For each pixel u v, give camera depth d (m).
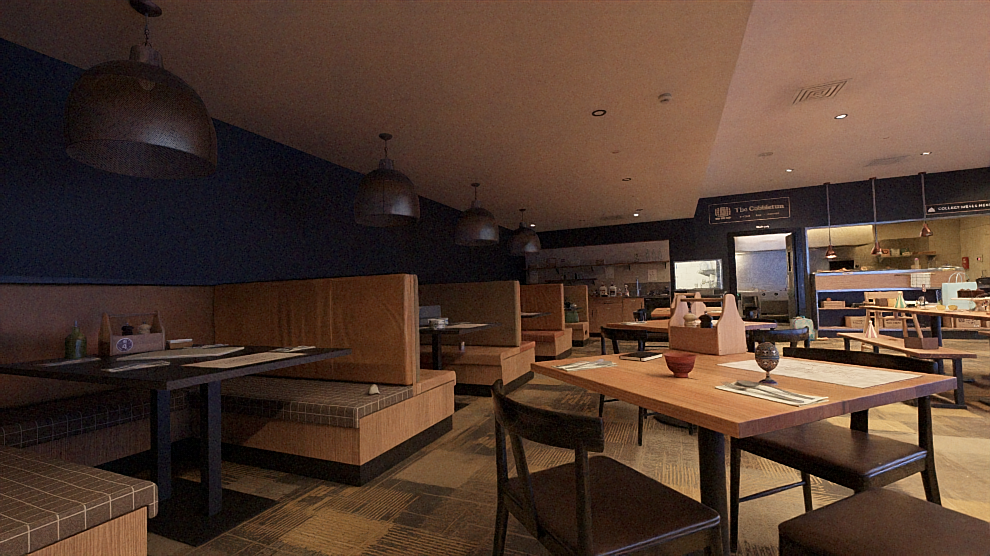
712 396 1.001
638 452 2.589
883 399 0.990
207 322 3.341
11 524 1.094
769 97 4.406
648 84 3.221
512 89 3.234
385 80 3.043
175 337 3.123
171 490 2.239
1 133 2.425
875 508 0.992
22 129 2.505
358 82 3.060
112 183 2.900
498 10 2.334
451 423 3.142
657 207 7.974
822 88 4.222
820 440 1.439
